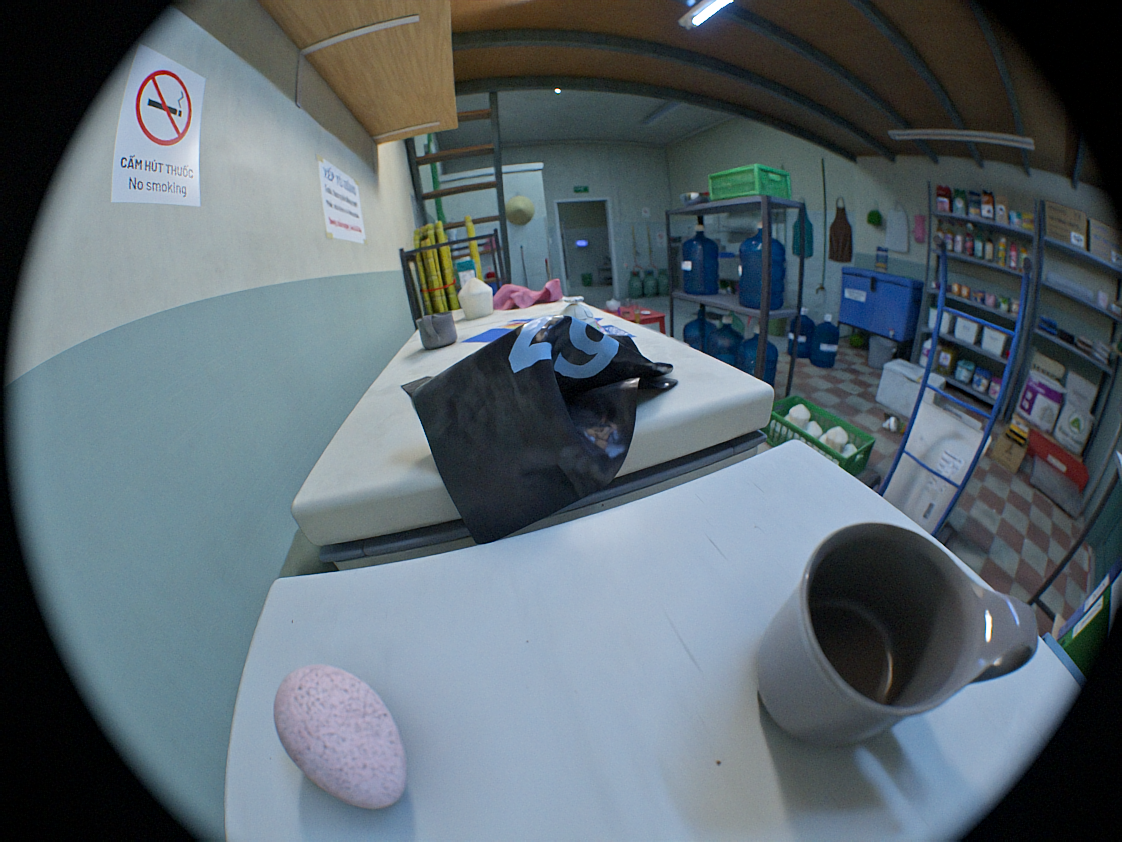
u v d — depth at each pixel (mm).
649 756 91
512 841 54
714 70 1154
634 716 111
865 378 2200
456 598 181
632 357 357
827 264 3170
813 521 196
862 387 2065
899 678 74
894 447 1374
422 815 60
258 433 294
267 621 141
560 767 90
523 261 4124
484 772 86
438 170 2887
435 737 100
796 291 3810
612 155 5182
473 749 96
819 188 2822
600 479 282
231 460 234
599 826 62
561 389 361
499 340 288
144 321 114
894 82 676
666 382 384
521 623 164
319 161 458
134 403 104
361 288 747
